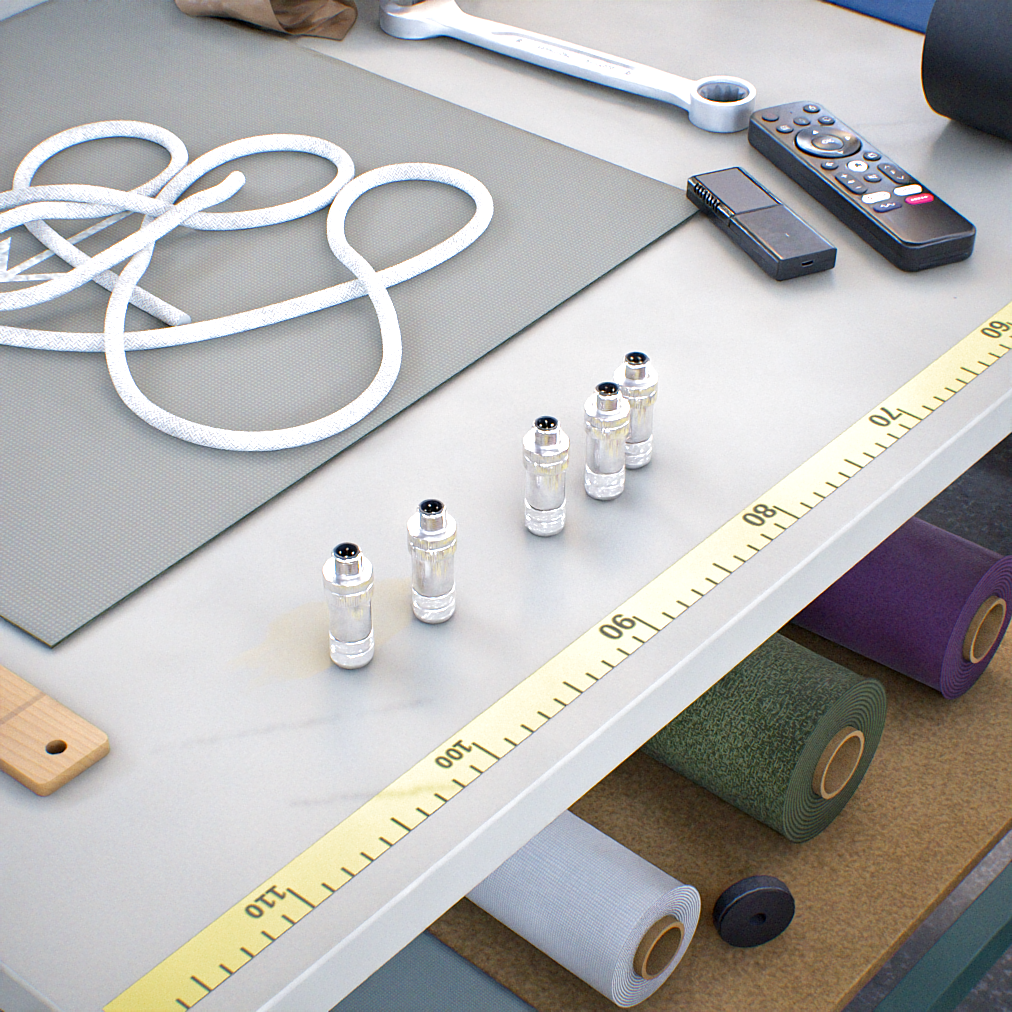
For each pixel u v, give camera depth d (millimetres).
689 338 1073
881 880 1611
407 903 787
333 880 786
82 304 1090
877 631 1730
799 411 1023
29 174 1182
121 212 1163
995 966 1858
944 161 1219
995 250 1142
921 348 1067
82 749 829
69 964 754
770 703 1577
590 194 1181
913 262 1116
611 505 965
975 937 1592
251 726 850
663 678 875
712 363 1055
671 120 1257
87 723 841
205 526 946
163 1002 741
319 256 1128
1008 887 1631
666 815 1664
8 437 998
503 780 827
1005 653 1815
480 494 971
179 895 780
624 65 1288
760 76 1303
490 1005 1509
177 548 934
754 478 981
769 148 1209
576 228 1152
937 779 1696
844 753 1634
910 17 1364
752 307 1096
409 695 865
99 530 944
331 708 859
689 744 1609
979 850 1637
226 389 1030
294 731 848
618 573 927
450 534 873
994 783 1693
